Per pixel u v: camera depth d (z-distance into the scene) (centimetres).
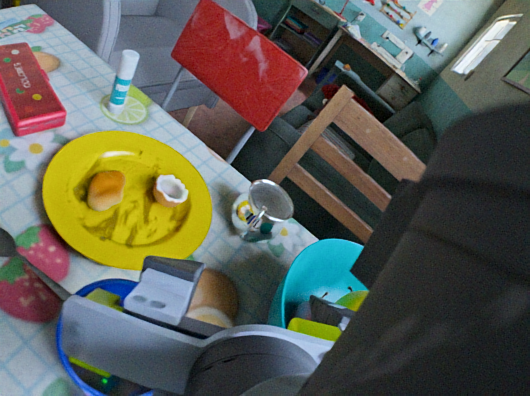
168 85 117.4
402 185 5.3
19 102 30.2
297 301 36.0
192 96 142.8
